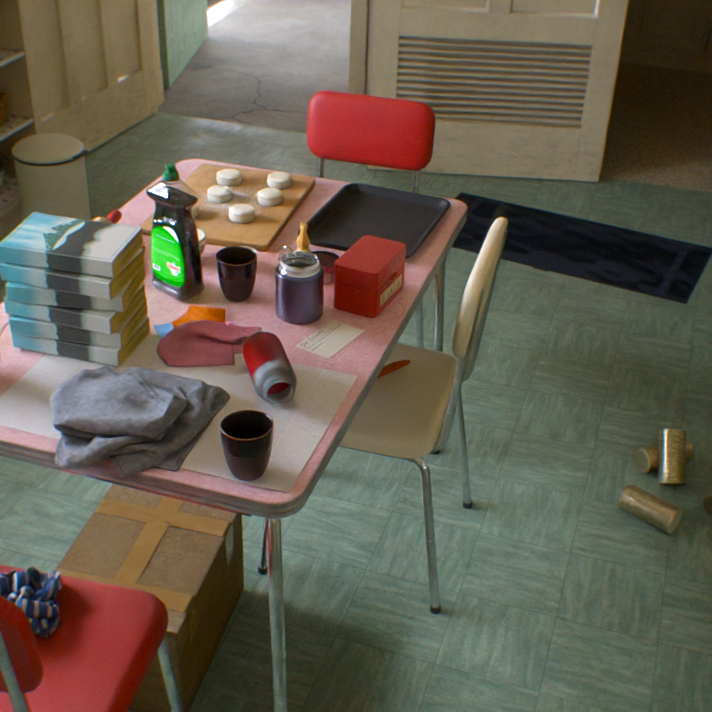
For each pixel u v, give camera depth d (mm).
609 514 2782
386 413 2326
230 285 2112
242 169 2680
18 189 3885
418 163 2958
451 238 2437
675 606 2509
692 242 4173
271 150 4853
